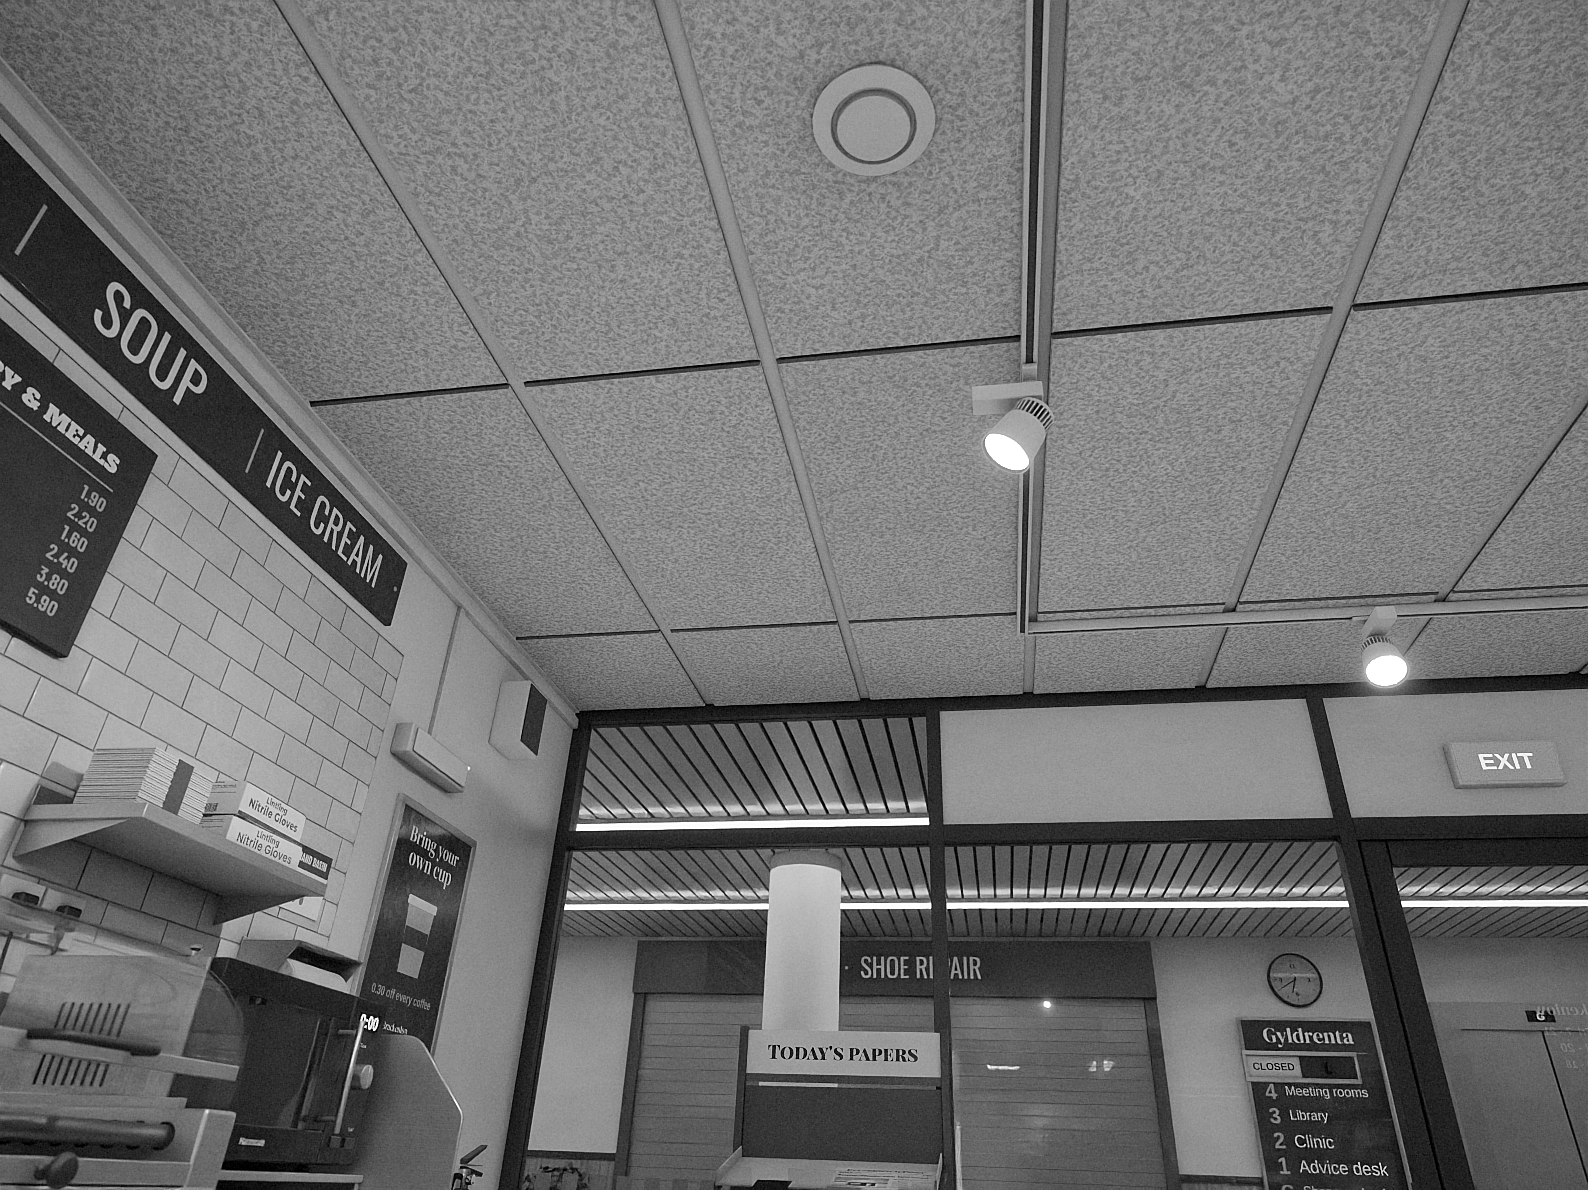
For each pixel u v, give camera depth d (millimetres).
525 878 3512
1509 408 2318
